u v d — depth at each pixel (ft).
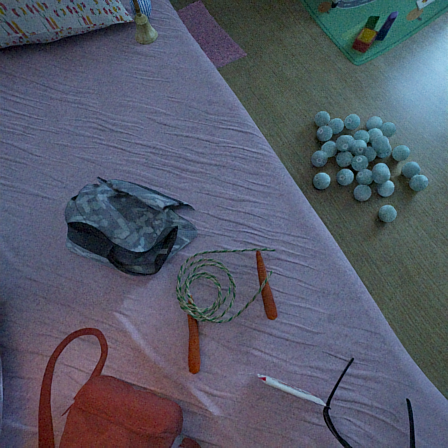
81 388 1.823
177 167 2.439
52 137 2.602
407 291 3.794
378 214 4.179
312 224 2.229
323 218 4.184
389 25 5.152
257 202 2.299
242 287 2.080
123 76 2.824
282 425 1.779
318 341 1.939
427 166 4.426
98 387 1.649
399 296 3.776
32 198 2.388
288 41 5.445
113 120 2.638
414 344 3.571
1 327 2.038
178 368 1.924
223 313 2.006
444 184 4.311
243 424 1.788
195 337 1.923
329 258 2.138
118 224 2.099
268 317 1.942
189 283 2.088
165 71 2.825
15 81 2.820
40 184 2.430
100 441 1.534
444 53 5.117
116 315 2.028
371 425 1.771
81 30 2.870
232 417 1.807
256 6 5.800
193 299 2.044
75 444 1.541
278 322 1.994
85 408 1.581
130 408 1.582
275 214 2.263
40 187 2.420
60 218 2.315
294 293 2.060
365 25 5.272
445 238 4.024
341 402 1.810
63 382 1.904
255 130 2.562
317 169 4.458
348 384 1.844
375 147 4.182
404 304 3.739
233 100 2.679
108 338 1.993
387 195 4.127
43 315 2.056
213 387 1.875
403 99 4.883
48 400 1.869
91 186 2.314
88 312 2.051
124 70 2.850
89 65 2.891
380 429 1.766
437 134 4.616
